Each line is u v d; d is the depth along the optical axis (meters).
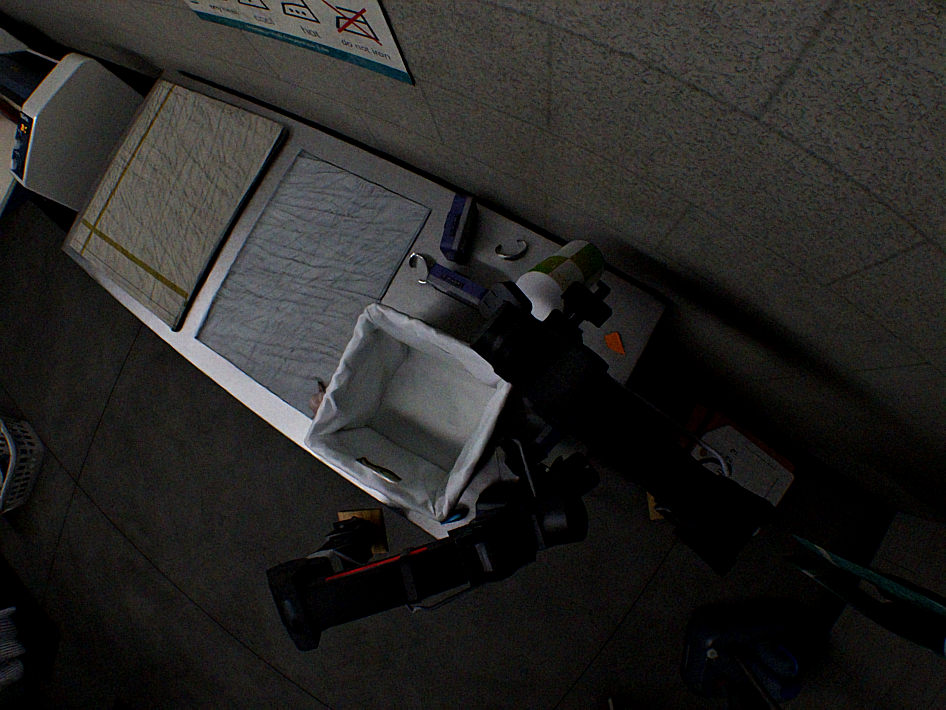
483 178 0.889
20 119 1.050
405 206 0.994
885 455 0.912
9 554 2.117
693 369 1.355
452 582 0.510
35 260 2.289
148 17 0.868
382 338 0.828
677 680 1.525
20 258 2.324
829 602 1.413
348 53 0.647
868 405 0.740
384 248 0.988
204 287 1.057
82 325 2.151
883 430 0.790
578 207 0.773
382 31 0.543
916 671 0.806
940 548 1.007
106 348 2.103
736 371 1.103
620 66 0.400
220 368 1.025
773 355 0.847
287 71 0.848
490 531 0.551
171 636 1.876
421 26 0.502
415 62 0.593
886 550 1.269
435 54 0.550
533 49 0.446
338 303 0.991
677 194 0.555
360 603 0.488
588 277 0.689
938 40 0.166
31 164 1.082
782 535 1.534
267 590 1.827
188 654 1.852
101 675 1.922
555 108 0.532
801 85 0.287
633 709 1.518
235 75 1.026
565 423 0.408
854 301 0.496
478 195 1.001
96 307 2.145
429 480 0.809
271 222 1.041
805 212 0.422
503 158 0.753
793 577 1.502
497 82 0.544
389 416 0.934
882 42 0.203
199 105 1.118
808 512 1.526
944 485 0.785
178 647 1.864
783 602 1.495
